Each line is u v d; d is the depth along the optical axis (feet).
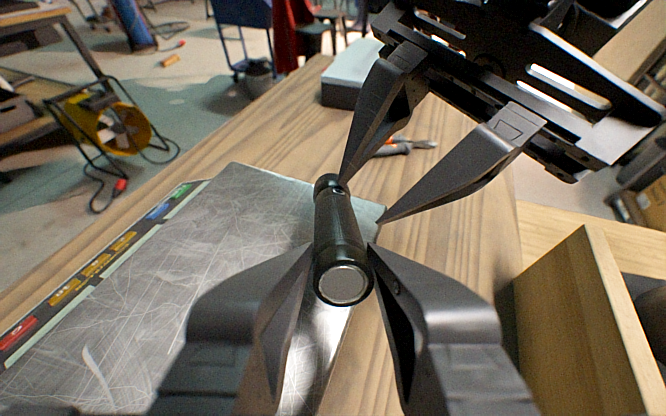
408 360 0.303
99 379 0.563
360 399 0.832
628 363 0.548
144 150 6.712
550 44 0.351
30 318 0.830
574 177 0.416
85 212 5.256
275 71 8.673
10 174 6.033
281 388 0.314
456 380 0.190
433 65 0.473
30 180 5.897
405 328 0.333
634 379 0.527
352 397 0.836
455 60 0.448
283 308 0.360
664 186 4.548
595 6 0.396
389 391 0.847
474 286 1.098
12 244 4.720
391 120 0.570
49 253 4.597
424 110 2.150
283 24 6.952
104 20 13.650
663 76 5.771
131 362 0.586
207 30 14.394
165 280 0.721
